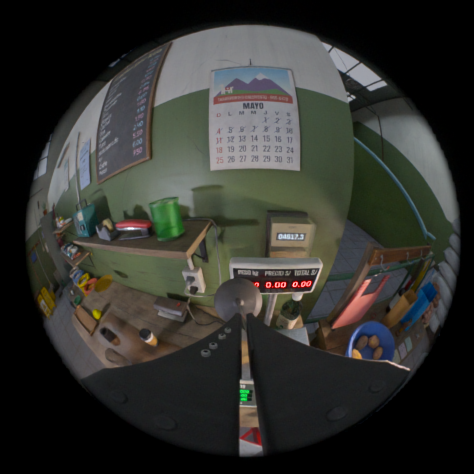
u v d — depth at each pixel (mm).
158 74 153
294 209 406
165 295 696
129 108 221
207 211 434
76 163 289
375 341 324
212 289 610
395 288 1275
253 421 146
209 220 427
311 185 364
